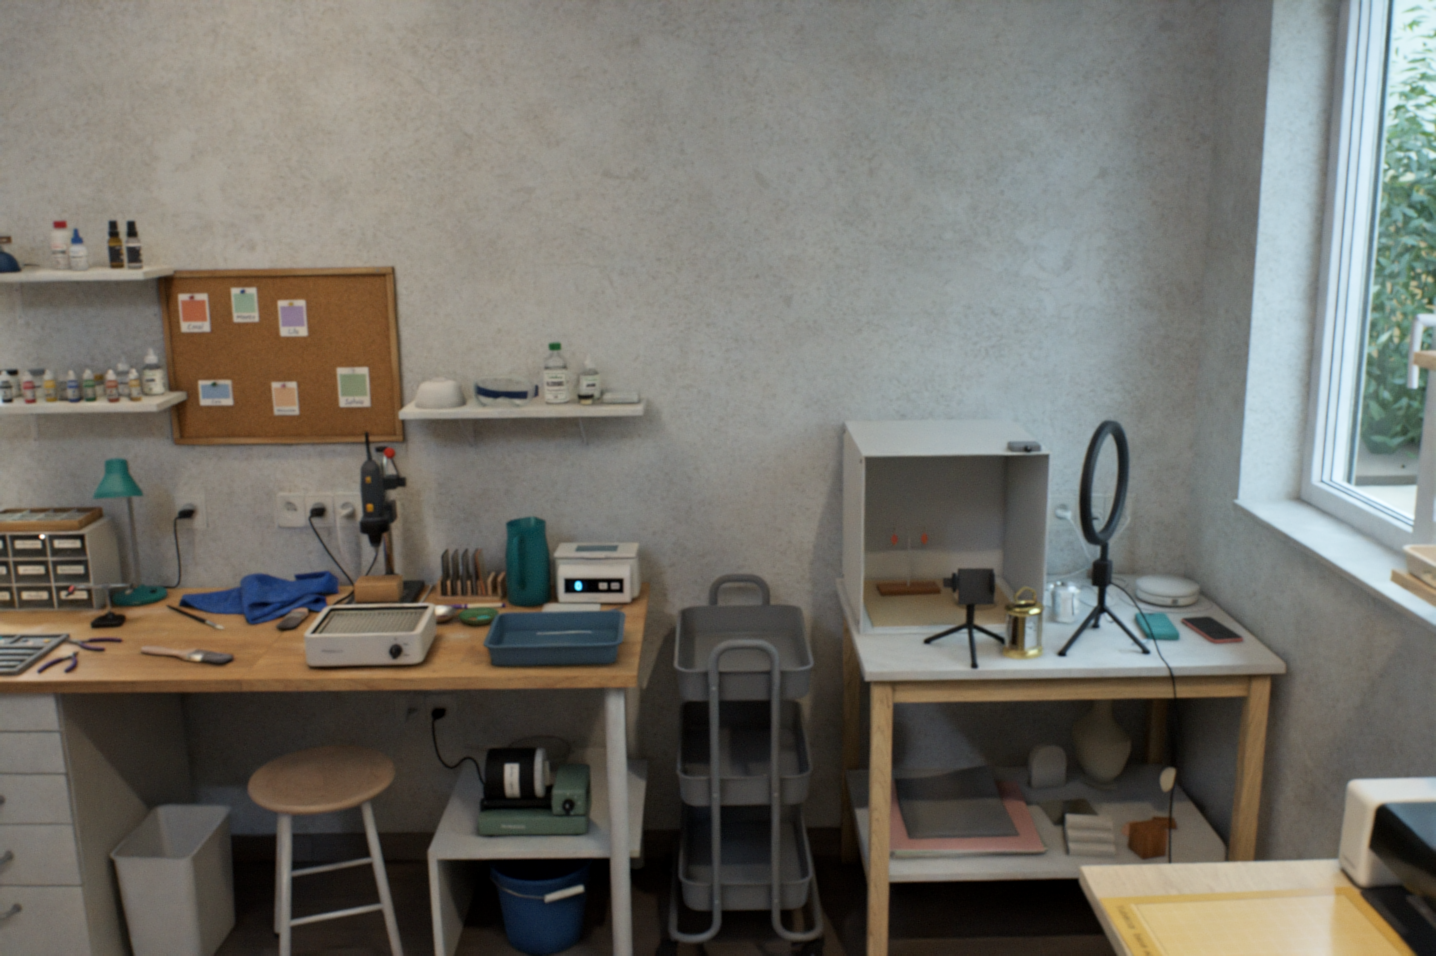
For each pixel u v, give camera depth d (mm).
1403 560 2443
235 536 3232
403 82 2999
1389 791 1778
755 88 3009
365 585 3013
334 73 2993
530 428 3179
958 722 3357
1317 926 1703
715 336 3134
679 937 2890
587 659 2676
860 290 3113
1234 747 2960
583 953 2993
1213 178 3040
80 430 3170
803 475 3211
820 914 2971
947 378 3161
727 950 2999
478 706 3336
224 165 3036
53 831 2726
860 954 2976
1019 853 2872
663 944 2929
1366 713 2349
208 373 3129
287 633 2892
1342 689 2440
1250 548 2861
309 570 3253
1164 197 3071
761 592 3205
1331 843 2487
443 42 2980
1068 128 3034
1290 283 2819
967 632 2843
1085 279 3112
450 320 3120
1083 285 3115
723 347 3140
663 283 3105
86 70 2985
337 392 3142
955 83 3010
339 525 3219
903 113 3024
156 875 2847
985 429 3017
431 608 2817
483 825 2869
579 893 2983
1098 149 3045
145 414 3163
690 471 3206
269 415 3153
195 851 2863
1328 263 2768
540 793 2885
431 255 3086
